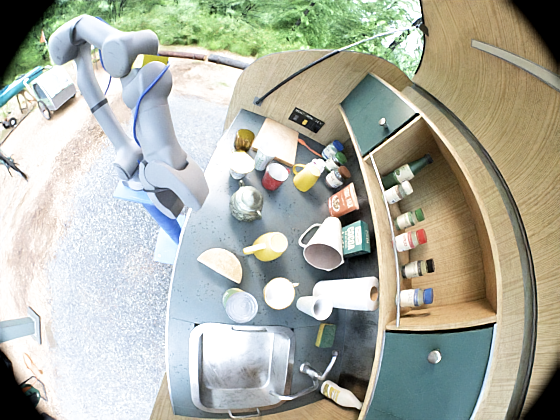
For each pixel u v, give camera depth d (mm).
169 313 294
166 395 177
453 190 283
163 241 1022
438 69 209
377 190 418
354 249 523
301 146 815
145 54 68
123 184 299
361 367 353
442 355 91
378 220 354
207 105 1793
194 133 1530
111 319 519
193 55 2076
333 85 566
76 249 496
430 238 340
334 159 799
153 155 170
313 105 692
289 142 745
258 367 403
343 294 392
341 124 775
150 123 139
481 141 160
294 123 814
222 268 392
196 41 2354
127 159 233
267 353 445
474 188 136
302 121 785
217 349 380
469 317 93
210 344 378
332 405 274
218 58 2325
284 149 704
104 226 754
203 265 395
